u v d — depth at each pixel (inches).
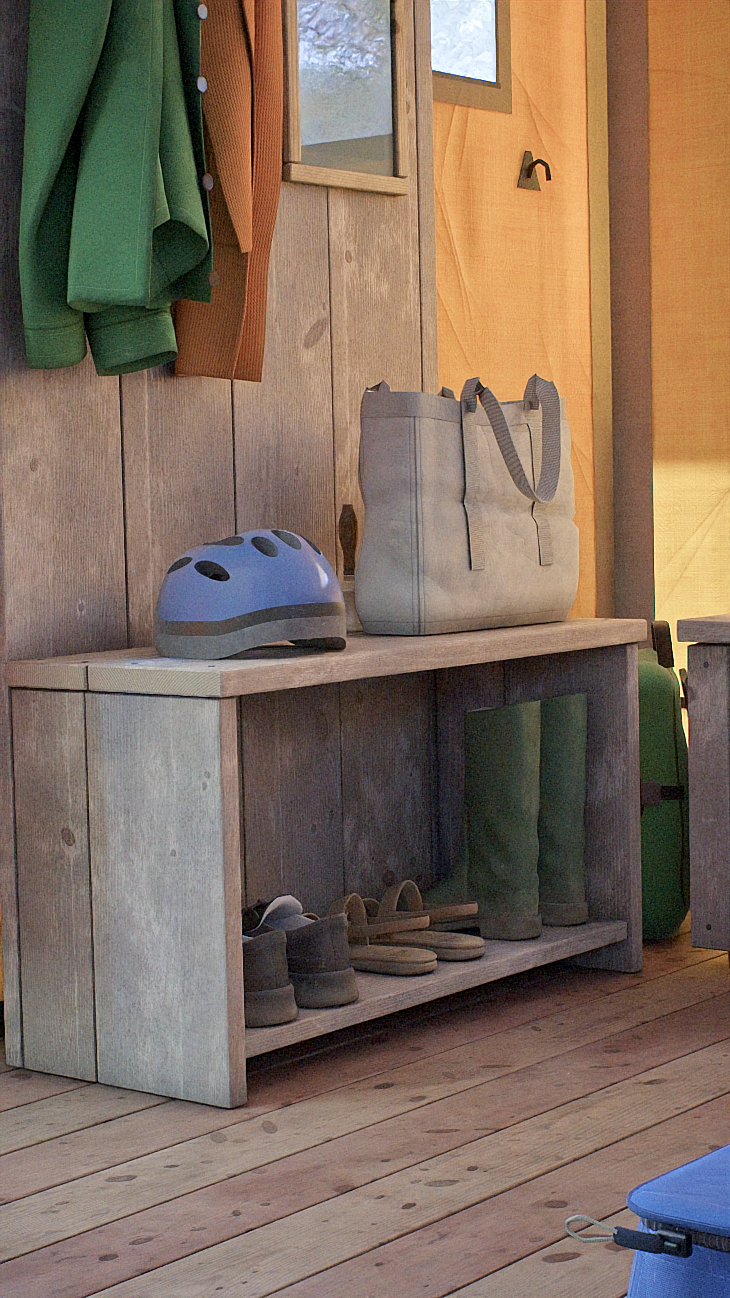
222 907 96.70
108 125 99.07
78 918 101.92
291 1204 84.63
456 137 136.78
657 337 148.15
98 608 107.78
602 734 121.64
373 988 106.99
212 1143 92.59
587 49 147.18
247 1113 96.81
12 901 104.40
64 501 105.90
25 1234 81.92
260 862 117.13
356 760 122.94
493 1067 103.31
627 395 149.69
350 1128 94.24
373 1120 95.32
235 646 100.76
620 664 120.66
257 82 110.26
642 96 147.39
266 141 110.92
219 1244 80.38
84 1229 82.32
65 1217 83.71
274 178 111.39
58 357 102.11
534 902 117.17
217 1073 97.54
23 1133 94.63
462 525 113.34
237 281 109.07
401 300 124.80
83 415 106.68
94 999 101.84
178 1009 98.66
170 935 98.63
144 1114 97.05
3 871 104.61
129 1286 76.39
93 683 99.98
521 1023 111.51
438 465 112.61
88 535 107.15
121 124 98.87
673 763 128.65
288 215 117.39
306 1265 78.03
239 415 114.93
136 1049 100.36
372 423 113.24
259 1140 92.86
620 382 149.93
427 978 108.82
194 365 109.56
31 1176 88.77
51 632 105.50
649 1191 52.11
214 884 96.88
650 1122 94.04
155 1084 99.80
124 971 100.45
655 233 147.68
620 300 149.48
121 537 108.82
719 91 144.18
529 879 116.95
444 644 107.39
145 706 98.52
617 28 148.13
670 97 146.30
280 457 117.43
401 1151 90.91
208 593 101.50
